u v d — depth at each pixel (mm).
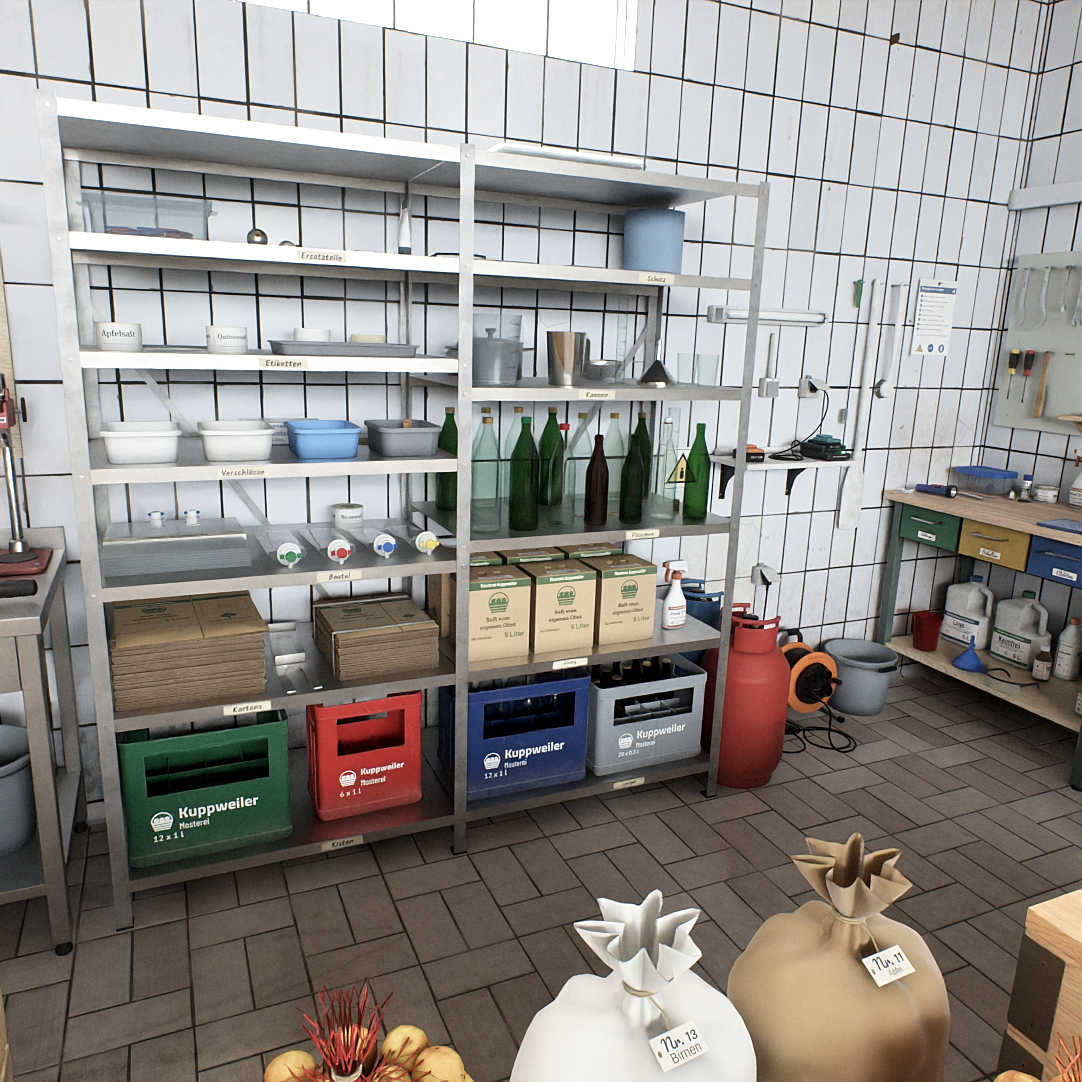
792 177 3076
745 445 2548
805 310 3191
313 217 2453
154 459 1953
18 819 2068
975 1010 1949
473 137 2585
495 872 2388
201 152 2169
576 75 2669
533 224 2723
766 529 3398
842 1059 1209
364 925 2159
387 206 2529
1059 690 3235
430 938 2121
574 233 2788
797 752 3139
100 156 2191
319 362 1997
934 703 3621
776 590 3493
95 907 2192
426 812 2437
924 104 3237
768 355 3209
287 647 2477
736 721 2795
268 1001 1906
